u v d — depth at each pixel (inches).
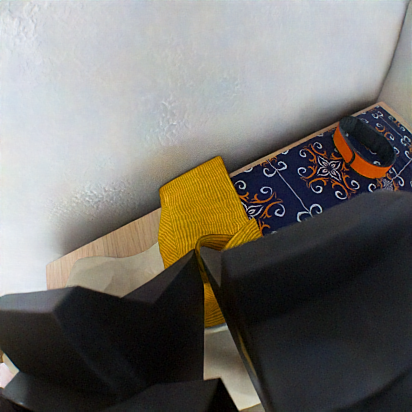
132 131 5.37
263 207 6.42
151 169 6.99
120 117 4.83
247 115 6.52
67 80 3.39
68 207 6.71
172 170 7.49
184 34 3.57
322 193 6.00
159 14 2.98
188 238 5.69
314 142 7.14
